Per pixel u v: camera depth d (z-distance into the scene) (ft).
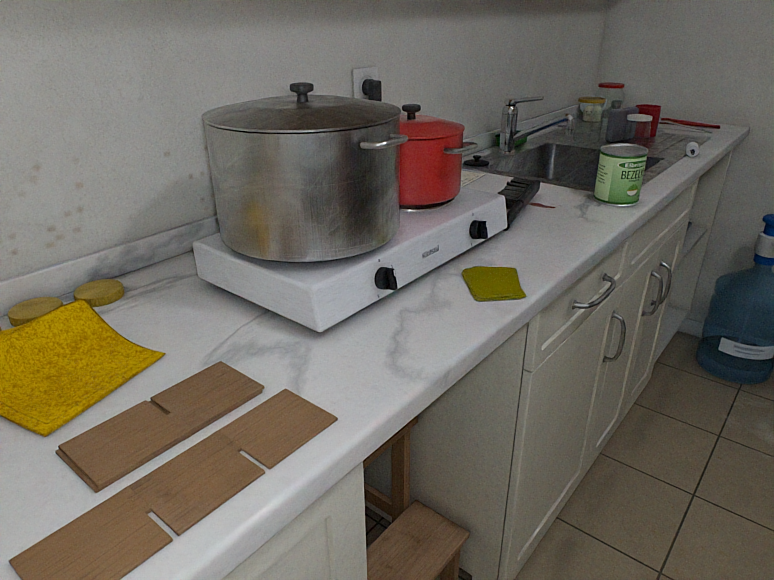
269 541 1.814
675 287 8.063
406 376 2.269
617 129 6.039
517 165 5.695
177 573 1.484
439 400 3.927
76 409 2.063
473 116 5.621
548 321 3.378
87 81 2.785
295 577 2.029
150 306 2.819
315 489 1.829
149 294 2.938
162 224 3.314
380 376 2.270
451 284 3.018
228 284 2.826
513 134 5.578
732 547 4.983
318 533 2.066
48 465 1.839
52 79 2.664
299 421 2.006
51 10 2.584
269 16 3.485
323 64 3.928
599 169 4.180
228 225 2.620
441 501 4.307
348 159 2.399
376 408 2.089
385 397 2.147
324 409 2.086
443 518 4.273
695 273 7.824
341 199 2.457
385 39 4.339
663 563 4.848
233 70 3.395
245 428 1.975
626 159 3.995
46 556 1.518
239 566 1.731
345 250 2.568
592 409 4.800
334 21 3.898
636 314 5.211
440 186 3.260
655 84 7.385
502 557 4.093
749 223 7.259
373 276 2.705
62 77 2.695
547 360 3.495
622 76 7.603
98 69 2.809
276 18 3.528
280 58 3.635
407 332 2.576
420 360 2.371
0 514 1.662
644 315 5.283
